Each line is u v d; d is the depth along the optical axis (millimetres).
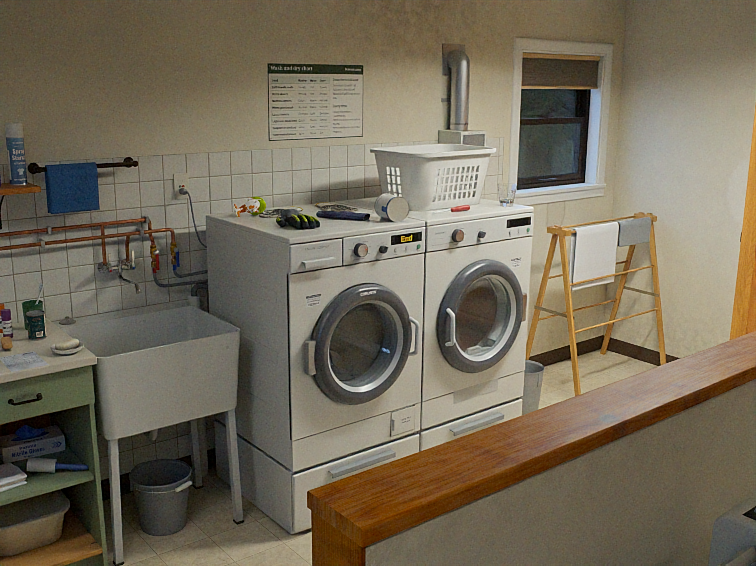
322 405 3361
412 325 3588
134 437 3740
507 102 4819
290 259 3123
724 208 5002
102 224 3428
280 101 3872
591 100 5413
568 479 1481
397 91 4296
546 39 4904
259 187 3896
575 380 4863
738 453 1899
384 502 1239
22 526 3025
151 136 3515
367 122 4215
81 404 2944
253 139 3825
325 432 3402
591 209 5512
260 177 3889
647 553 1721
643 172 5422
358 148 4212
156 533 3411
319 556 1275
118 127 3417
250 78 3754
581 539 1548
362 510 1215
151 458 3815
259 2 3706
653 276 5375
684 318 5332
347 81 4086
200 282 3741
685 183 5189
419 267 3547
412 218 3597
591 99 5412
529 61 4918
